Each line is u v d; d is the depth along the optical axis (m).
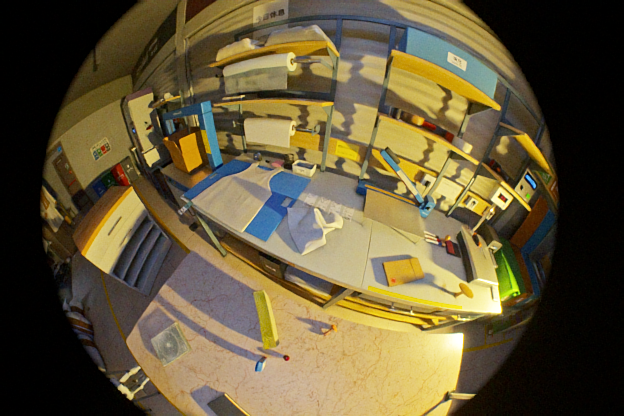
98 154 1.271
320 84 0.751
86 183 1.077
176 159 1.111
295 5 0.377
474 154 0.506
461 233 0.596
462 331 0.592
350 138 0.926
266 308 0.402
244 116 1.136
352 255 0.594
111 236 0.547
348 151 0.908
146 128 1.478
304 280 1.020
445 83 0.320
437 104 0.496
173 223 1.631
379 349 0.355
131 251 0.795
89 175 1.134
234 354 0.337
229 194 0.828
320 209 0.791
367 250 0.611
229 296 0.515
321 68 0.682
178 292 0.472
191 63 0.865
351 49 0.529
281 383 0.271
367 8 0.284
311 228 0.656
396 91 0.591
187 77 0.976
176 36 0.572
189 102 1.193
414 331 0.810
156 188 2.023
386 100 0.657
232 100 0.765
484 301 0.282
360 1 0.259
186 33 0.553
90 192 1.240
